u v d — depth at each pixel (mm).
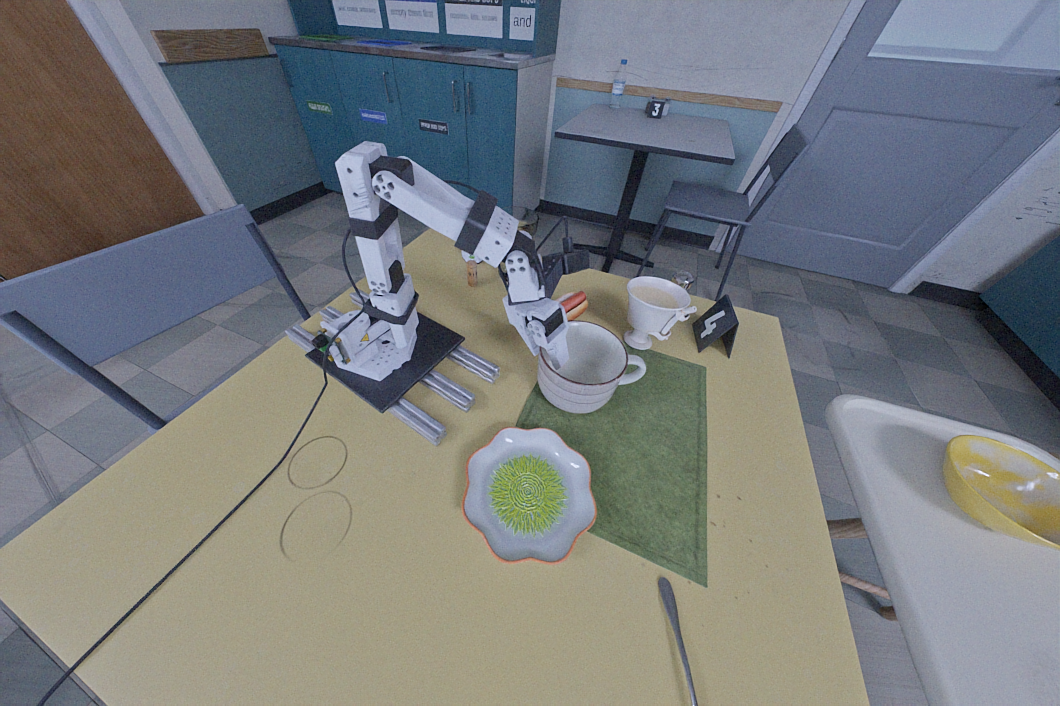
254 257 758
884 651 837
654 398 454
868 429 432
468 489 337
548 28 1719
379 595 294
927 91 1476
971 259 1771
